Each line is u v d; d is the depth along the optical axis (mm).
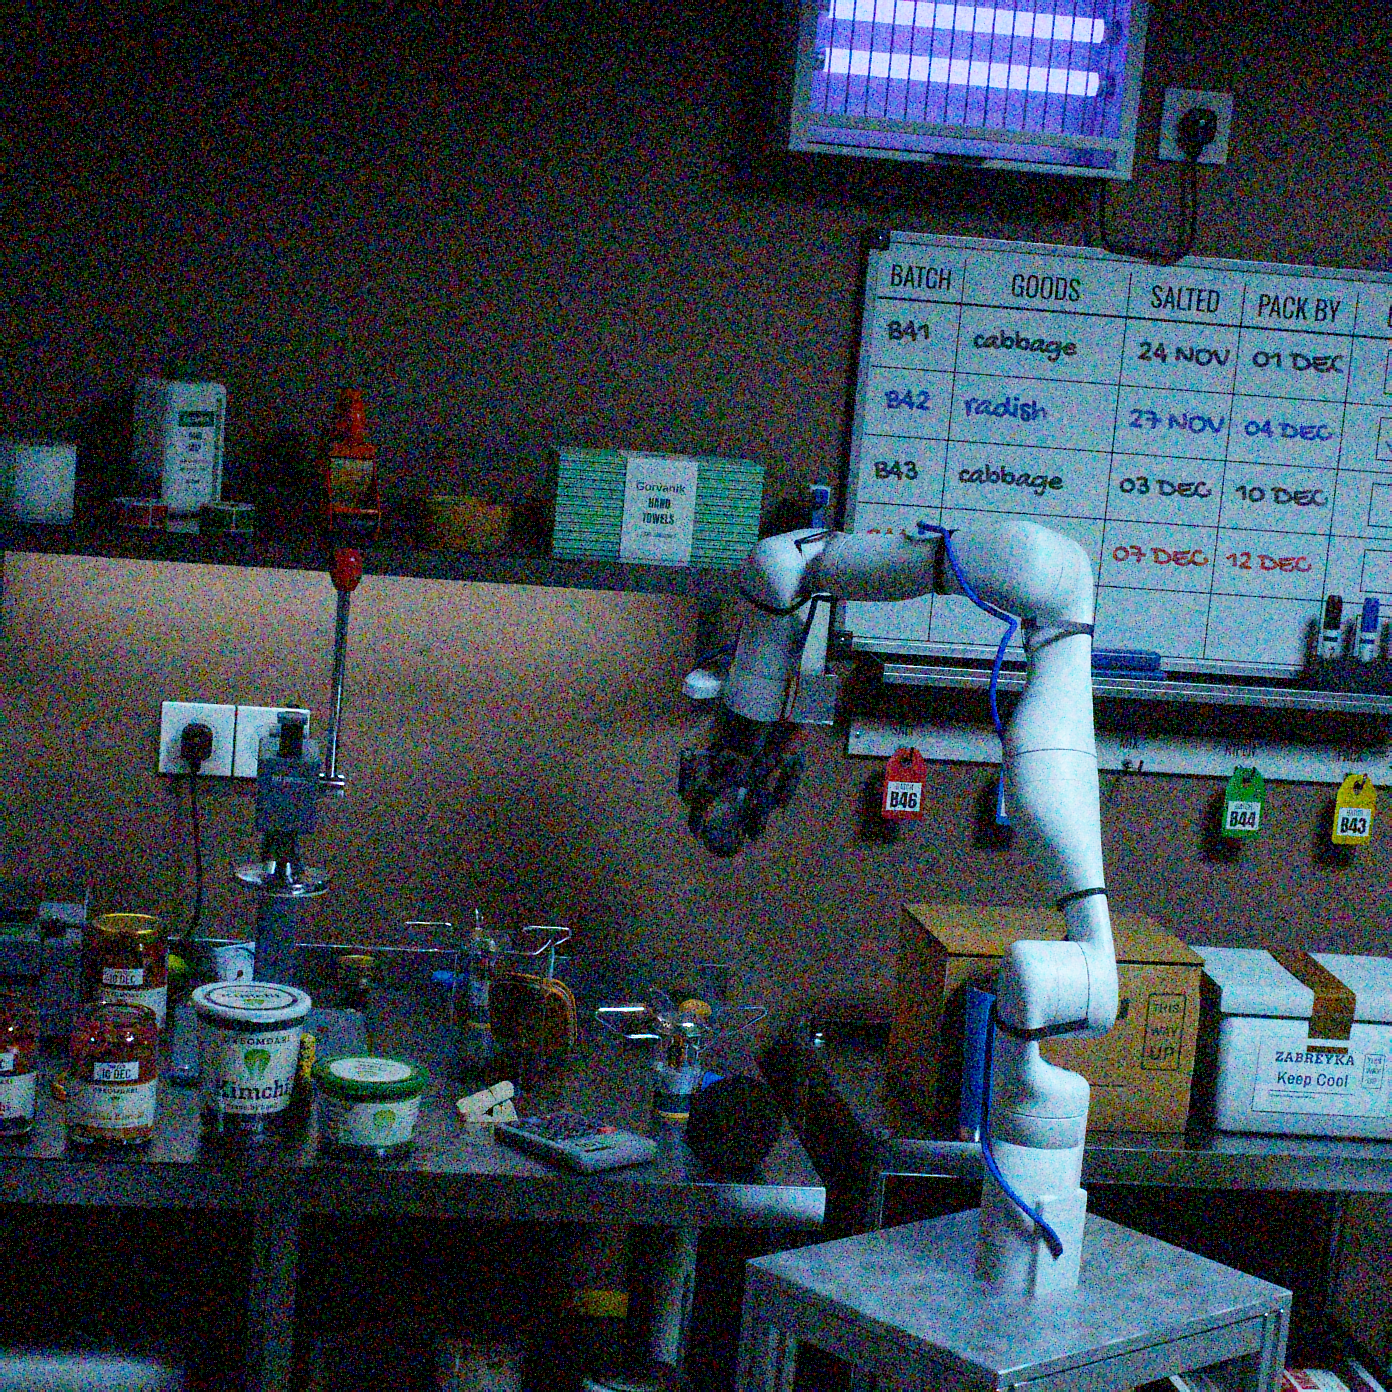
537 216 3712
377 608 3764
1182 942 3648
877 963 3925
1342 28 3807
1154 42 3779
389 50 3657
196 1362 3890
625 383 3760
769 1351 3082
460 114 3680
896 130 3638
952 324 3785
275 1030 3150
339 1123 3166
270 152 3657
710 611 3817
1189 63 3789
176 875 3784
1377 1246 4083
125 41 3614
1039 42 3753
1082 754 3110
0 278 3639
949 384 3797
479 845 3830
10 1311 3370
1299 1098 3616
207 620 3738
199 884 3756
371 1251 3897
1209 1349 3067
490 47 3672
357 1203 3136
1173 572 3875
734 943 3895
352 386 3716
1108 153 3710
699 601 3814
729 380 3776
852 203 3761
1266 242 3839
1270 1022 3596
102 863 3770
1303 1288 4078
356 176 3675
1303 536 3890
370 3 3645
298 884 3397
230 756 3760
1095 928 3064
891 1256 3141
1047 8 3748
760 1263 3088
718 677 3482
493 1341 3335
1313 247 3848
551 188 3709
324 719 3777
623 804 3846
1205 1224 4044
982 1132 3089
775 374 3783
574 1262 3936
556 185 3709
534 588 3786
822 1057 3787
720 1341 3980
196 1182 3110
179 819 3774
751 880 3884
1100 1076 3573
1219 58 3793
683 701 3835
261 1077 3156
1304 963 3722
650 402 3768
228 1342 3891
